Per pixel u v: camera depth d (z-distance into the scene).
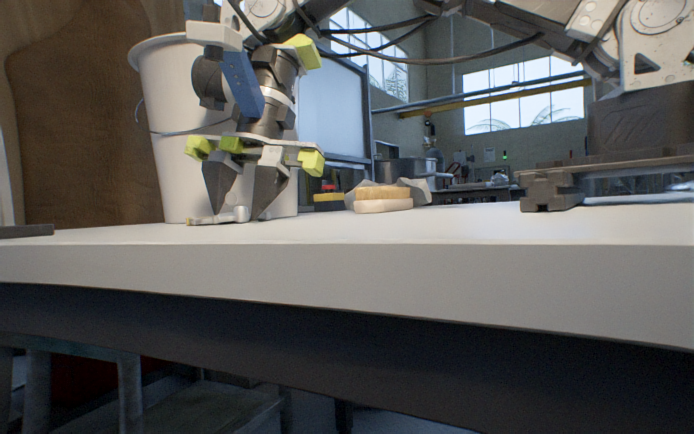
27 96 1.059
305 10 0.493
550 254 0.120
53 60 1.091
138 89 1.167
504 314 0.128
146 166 1.178
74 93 1.109
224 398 1.256
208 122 0.587
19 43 1.071
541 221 0.202
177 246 0.208
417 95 11.612
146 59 0.605
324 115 2.014
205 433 1.057
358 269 0.154
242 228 0.320
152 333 0.239
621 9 0.389
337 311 0.172
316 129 1.948
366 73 2.370
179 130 0.593
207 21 0.369
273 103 0.473
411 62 0.495
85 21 1.127
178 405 1.225
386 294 0.149
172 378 1.866
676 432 0.118
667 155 0.339
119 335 0.257
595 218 0.202
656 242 0.108
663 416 0.119
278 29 0.476
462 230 0.171
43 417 1.020
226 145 0.466
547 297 0.122
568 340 0.129
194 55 0.576
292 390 1.664
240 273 0.186
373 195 0.602
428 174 2.720
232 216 0.441
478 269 0.131
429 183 2.859
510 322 0.127
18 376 2.091
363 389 0.168
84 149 1.107
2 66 1.041
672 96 0.368
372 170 2.390
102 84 1.122
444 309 0.138
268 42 0.486
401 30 10.693
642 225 0.149
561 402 0.131
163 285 0.215
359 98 2.341
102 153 1.116
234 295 0.189
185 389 1.332
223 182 0.471
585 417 0.128
